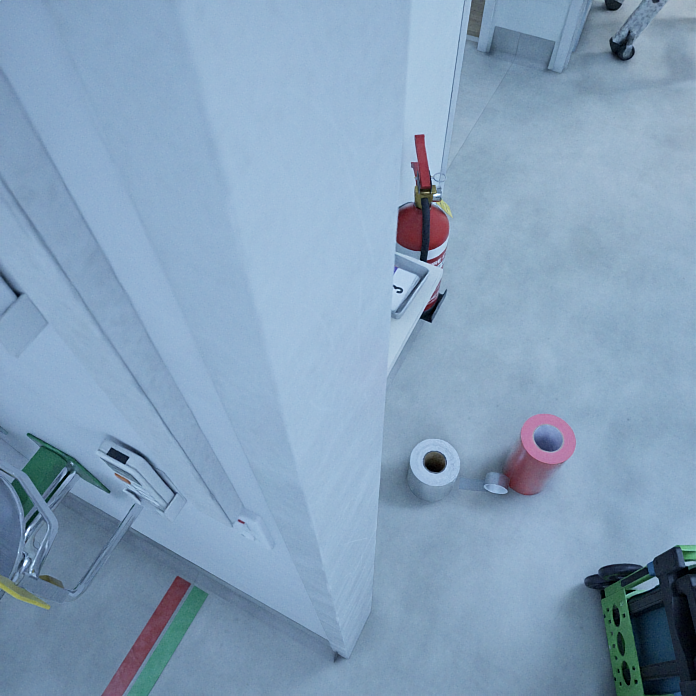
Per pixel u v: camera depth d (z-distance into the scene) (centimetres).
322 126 21.9
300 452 36.4
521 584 167.3
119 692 155.4
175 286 24.7
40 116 20.9
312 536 51.8
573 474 183.4
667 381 199.1
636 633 149.4
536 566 169.7
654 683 141.7
